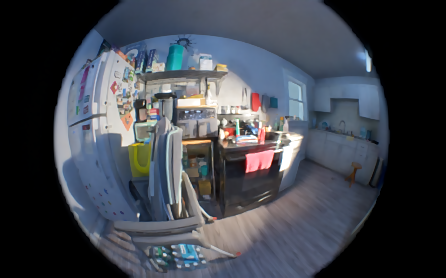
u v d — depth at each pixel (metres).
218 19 0.713
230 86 1.318
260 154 0.760
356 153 0.727
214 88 1.262
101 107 0.312
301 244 0.361
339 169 1.140
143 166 0.518
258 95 1.420
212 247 0.299
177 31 0.843
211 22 0.767
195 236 0.247
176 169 0.236
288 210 0.899
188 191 0.431
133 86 0.698
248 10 0.509
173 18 0.564
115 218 0.391
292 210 0.876
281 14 0.426
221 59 1.200
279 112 1.660
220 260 0.412
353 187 0.552
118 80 0.439
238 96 1.379
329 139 1.487
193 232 0.260
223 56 1.197
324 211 0.603
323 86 1.561
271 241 0.547
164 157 0.203
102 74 0.248
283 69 1.514
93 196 0.285
